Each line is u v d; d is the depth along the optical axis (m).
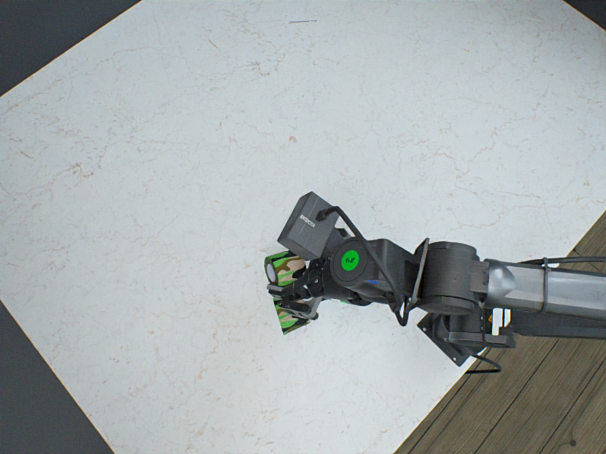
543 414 1.534
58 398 0.717
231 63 0.984
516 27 1.024
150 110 0.944
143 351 0.790
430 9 1.037
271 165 0.906
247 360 0.787
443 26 1.022
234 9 1.032
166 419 0.755
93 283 0.827
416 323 0.810
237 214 0.872
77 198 0.880
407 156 0.916
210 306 0.816
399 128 0.936
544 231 0.867
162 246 0.851
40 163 0.903
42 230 0.858
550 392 1.557
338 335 0.802
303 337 0.800
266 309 0.815
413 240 0.859
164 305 0.816
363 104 0.954
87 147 0.916
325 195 0.887
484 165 0.911
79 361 0.783
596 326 0.563
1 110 0.942
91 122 0.934
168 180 0.894
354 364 0.786
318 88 0.965
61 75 0.971
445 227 0.868
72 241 0.852
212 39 1.004
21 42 0.900
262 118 0.941
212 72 0.976
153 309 0.813
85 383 0.771
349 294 0.576
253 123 0.937
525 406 1.542
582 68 0.990
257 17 1.025
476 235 0.863
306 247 0.515
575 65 0.992
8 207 0.873
